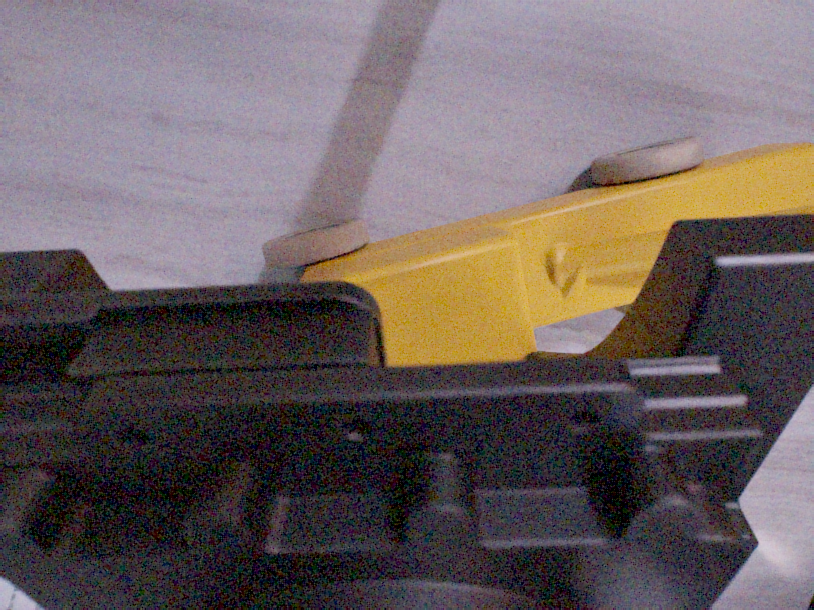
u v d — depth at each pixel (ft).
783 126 0.685
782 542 0.856
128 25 0.580
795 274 0.186
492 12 0.615
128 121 0.604
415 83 0.626
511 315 0.460
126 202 0.625
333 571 0.165
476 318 0.457
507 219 0.545
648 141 0.672
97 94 0.594
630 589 0.175
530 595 0.177
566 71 0.640
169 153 0.617
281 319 0.172
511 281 0.452
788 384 0.224
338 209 0.652
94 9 0.573
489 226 0.521
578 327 0.725
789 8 0.649
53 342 0.176
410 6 0.605
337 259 0.550
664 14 0.636
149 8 0.578
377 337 0.185
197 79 0.601
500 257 0.446
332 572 0.165
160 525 0.165
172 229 0.638
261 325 0.171
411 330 0.454
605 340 0.291
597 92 0.650
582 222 0.549
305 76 0.611
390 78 0.621
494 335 0.463
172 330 0.171
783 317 0.199
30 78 0.583
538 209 0.556
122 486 0.165
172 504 0.171
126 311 0.176
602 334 0.731
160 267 0.648
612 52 0.640
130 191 0.623
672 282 0.214
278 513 0.165
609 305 0.575
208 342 0.165
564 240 0.551
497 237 0.449
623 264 0.528
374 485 0.166
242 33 0.594
